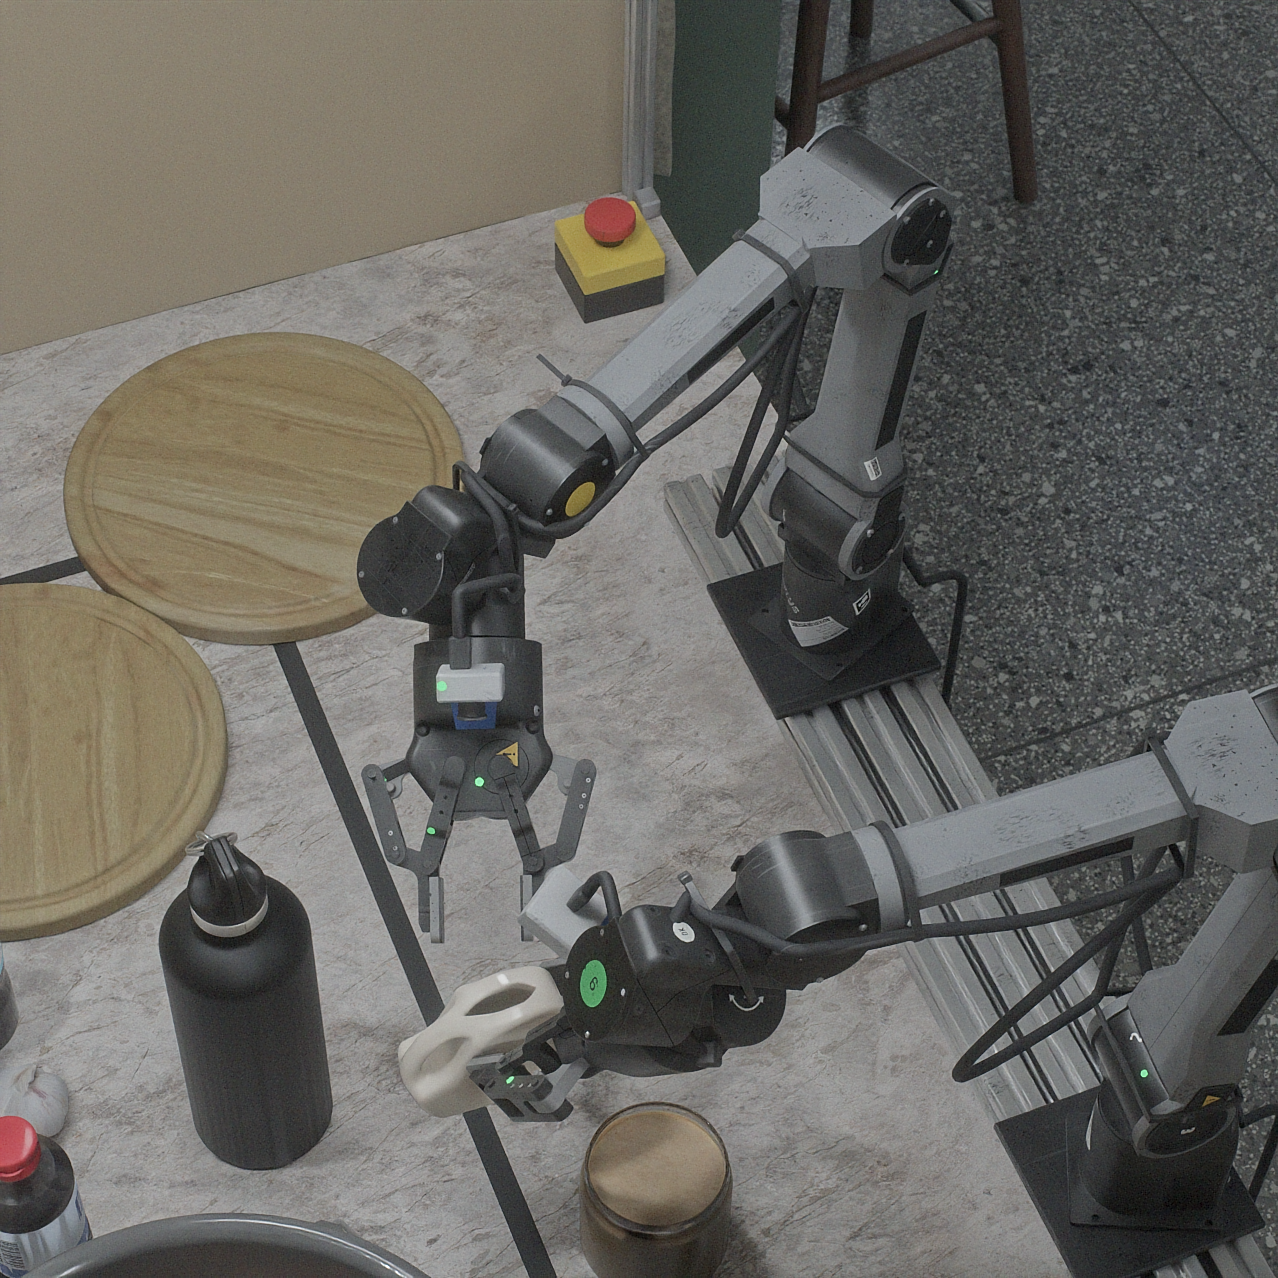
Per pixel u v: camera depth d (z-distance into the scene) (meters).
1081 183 3.541
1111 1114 1.771
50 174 2.208
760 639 2.111
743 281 1.742
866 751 2.060
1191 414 3.306
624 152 2.414
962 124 3.604
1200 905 2.892
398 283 2.381
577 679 2.131
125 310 2.340
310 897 2.010
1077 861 1.494
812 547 2.033
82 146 2.200
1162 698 3.052
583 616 2.168
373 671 2.133
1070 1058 1.905
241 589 2.155
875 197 1.771
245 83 2.216
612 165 2.427
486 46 2.280
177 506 2.204
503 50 2.289
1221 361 3.359
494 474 1.705
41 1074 1.874
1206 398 3.322
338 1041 1.939
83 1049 1.931
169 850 2.010
